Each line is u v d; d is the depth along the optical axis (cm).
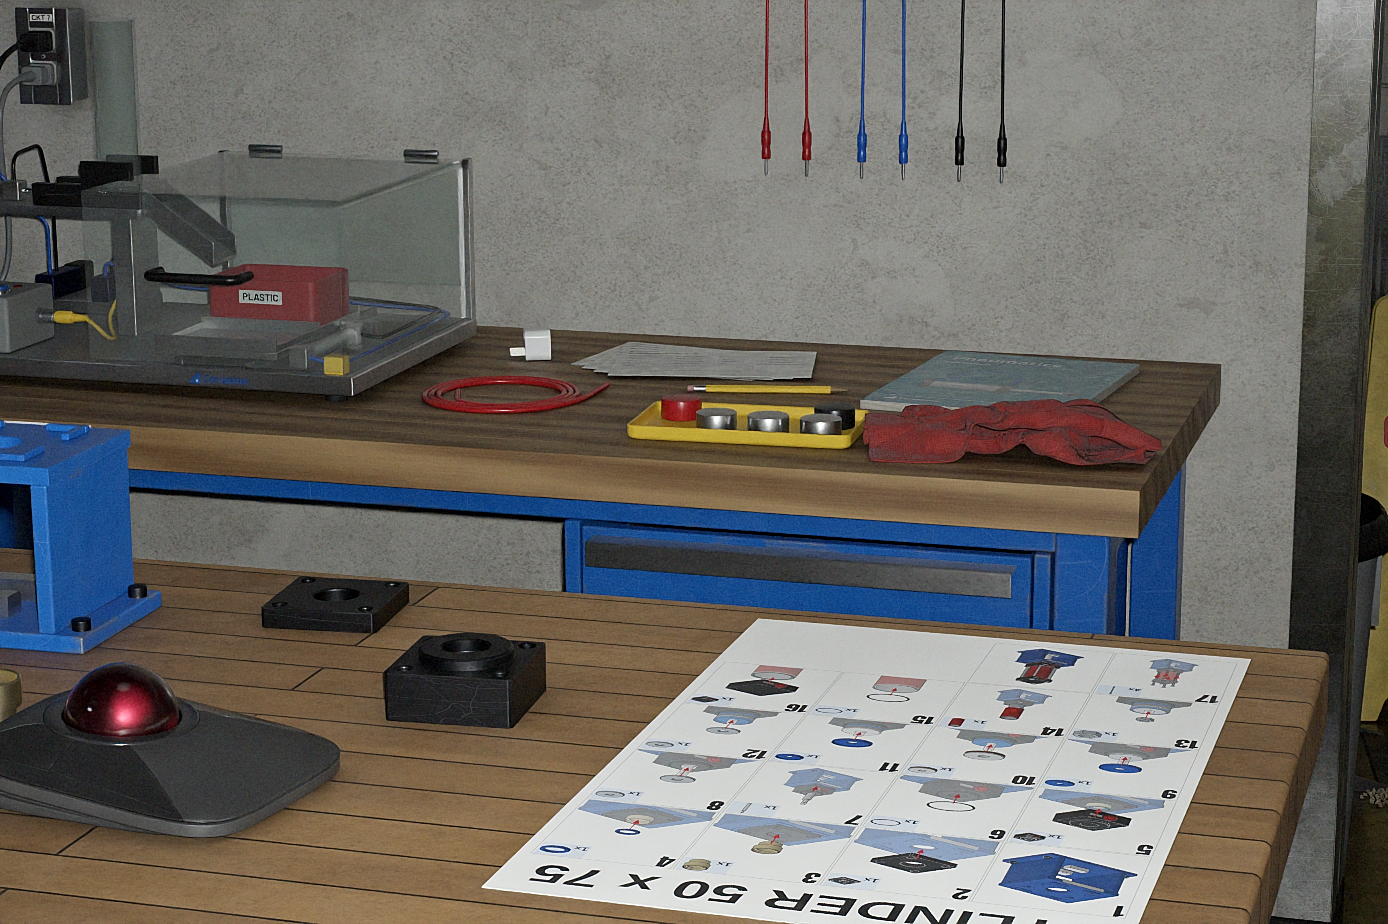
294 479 282.8
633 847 130.6
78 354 307.2
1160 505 311.5
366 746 144.7
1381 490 432.1
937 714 149.0
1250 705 150.3
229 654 160.1
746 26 326.6
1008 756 142.5
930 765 141.3
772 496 268.7
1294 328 316.1
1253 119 312.4
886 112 324.1
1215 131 313.9
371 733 146.7
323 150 345.1
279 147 328.8
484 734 146.4
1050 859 128.9
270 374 297.3
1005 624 268.3
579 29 332.4
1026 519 262.1
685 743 144.7
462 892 125.6
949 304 326.8
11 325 307.4
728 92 328.9
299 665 158.0
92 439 165.0
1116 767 140.8
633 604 169.4
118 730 136.5
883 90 323.6
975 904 123.8
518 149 337.8
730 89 328.7
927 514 264.7
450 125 339.6
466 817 134.7
